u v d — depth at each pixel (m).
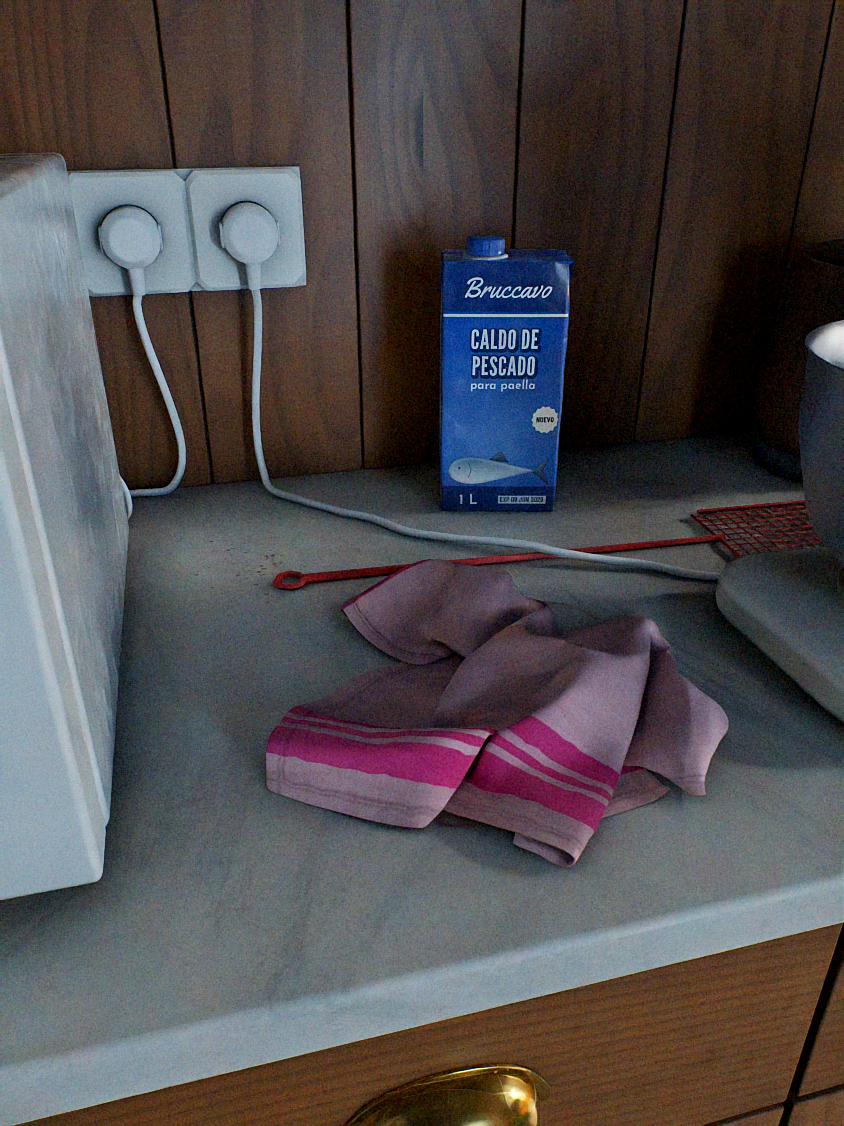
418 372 0.738
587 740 0.417
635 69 0.672
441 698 0.442
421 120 0.650
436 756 0.395
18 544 0.273
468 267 0.601
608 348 0.772
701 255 0.755
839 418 0.429
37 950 0.332
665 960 0.355
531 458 0.664
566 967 0.341
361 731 0.409
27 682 0.295
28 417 0.302
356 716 0.455
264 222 0.619
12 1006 0.312
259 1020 0.310
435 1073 0.388
